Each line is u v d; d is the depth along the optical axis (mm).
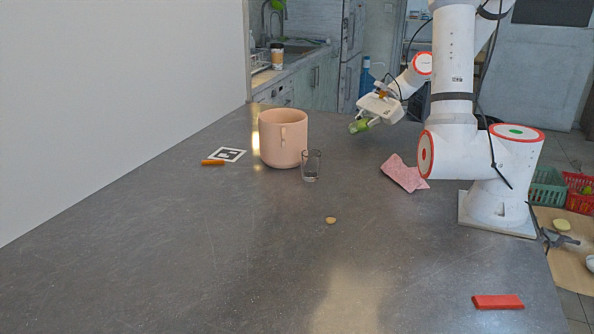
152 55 1183
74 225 920
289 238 882
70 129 957
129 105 1128
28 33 822
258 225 927
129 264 798
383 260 817
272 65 2401
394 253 838
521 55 3922
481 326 664
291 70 2463
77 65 946
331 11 3398
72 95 947
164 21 1208
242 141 1396
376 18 4363
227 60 1596
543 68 3874
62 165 953
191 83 1392
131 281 754
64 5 888
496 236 896
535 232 911
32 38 832
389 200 1036
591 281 1702
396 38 4359
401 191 1080
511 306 698
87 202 1013
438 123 869
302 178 1145
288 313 686
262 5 3005
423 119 3994
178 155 1283
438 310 695
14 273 770
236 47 1647
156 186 1094
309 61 2756
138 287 739
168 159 1254
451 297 723
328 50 3144
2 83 790
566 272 1754
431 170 868
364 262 810
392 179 1144
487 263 811
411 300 716
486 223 923
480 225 918
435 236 894
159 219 946
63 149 948
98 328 653
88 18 953
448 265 804
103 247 847
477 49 1108
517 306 698
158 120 1258
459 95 857
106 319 670
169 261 808
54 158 929
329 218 935
